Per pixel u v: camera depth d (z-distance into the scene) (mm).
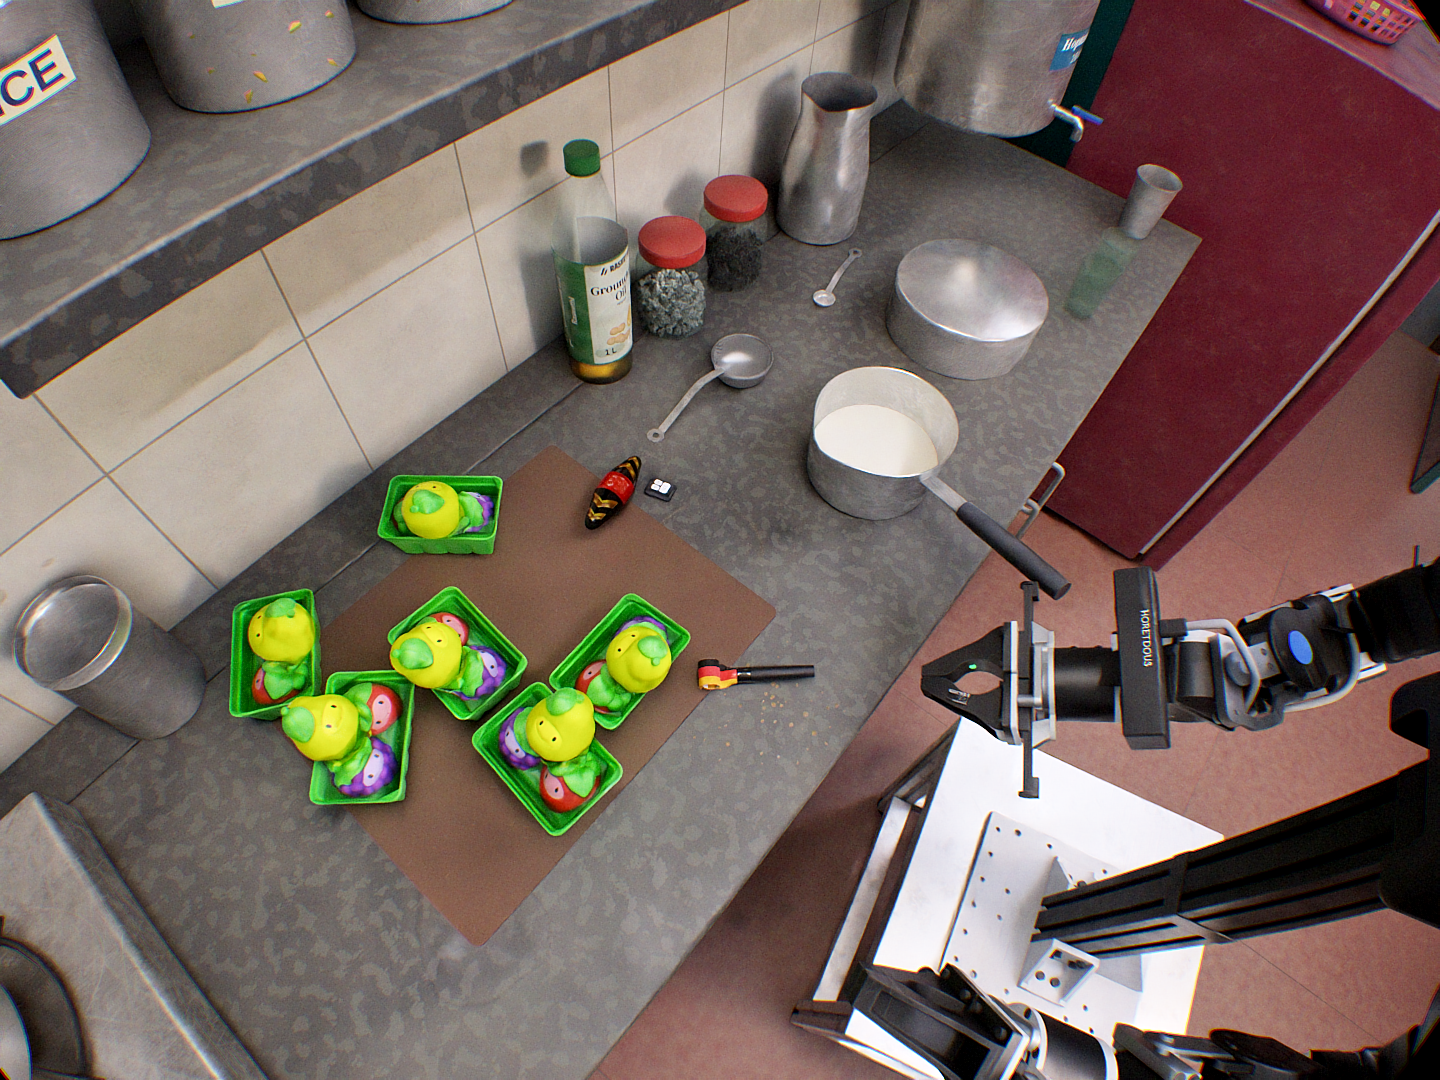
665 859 624
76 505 562
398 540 724
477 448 849
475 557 768
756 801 653
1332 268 1062
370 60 389
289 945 571
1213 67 999
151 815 617
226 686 686
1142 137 1137
